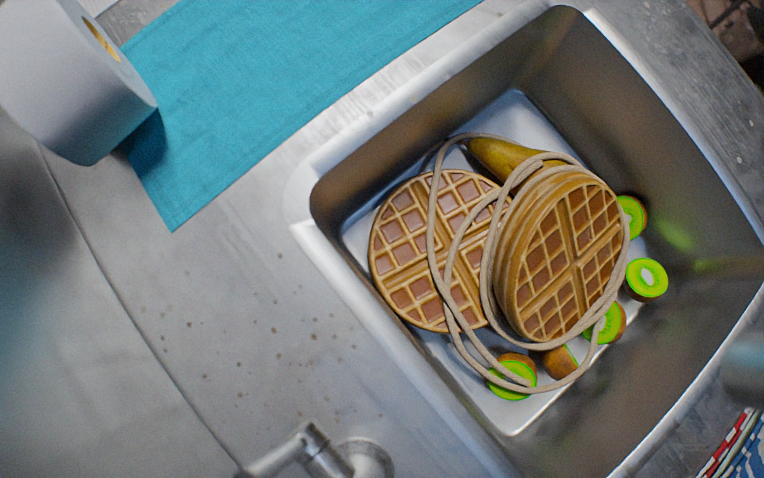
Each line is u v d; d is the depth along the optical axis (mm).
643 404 320
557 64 419
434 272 413
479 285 415
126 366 248
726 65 339
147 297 301
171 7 340
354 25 336
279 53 331
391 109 323
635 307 458
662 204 411
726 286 350
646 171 404
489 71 385
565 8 347
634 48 336
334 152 317
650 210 435
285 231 310
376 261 431
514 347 452
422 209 434
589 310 415
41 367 175
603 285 421
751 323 297
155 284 303
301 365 295
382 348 296
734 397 94
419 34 334
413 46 333
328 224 412
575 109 443
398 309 421
